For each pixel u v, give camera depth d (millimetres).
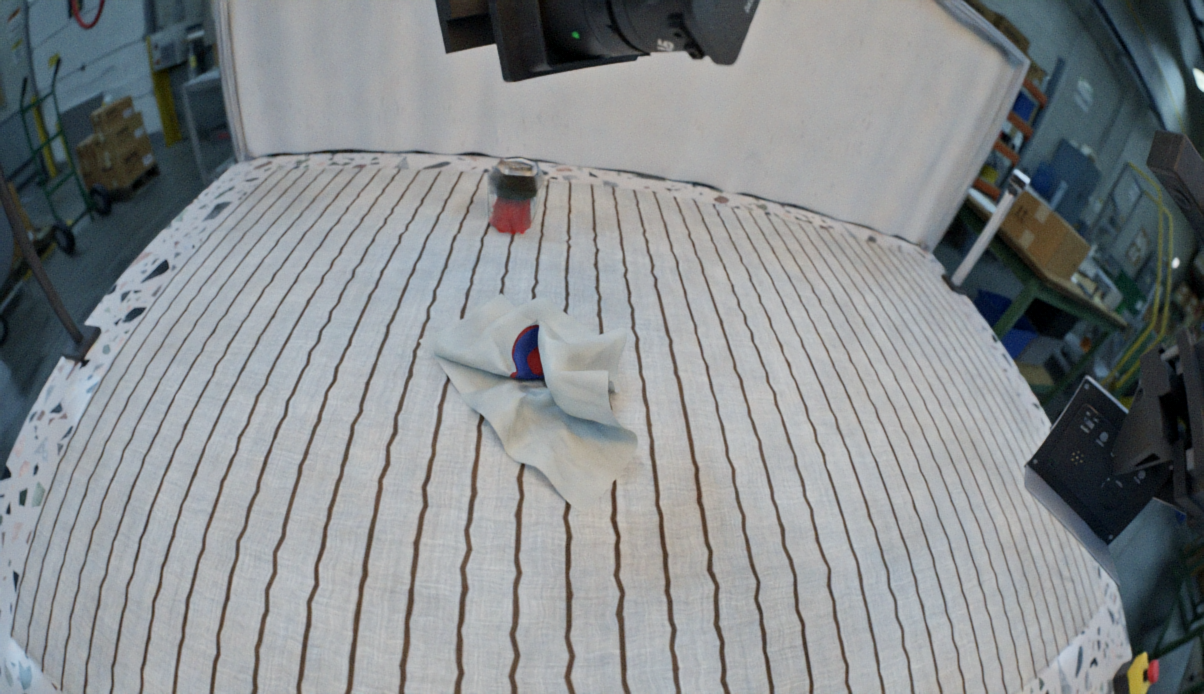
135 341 343
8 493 145
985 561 339
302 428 339
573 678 249
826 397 481
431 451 354
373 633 242
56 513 177
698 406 433
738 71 671
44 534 155
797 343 540
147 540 218
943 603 305
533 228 614
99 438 252
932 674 252
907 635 283
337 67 610
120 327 349
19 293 966
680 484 374
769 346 525
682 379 455
